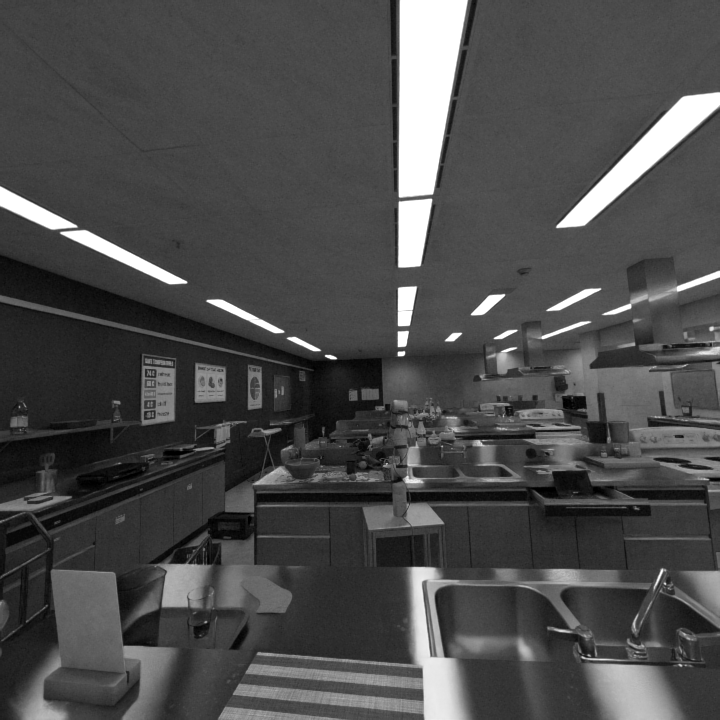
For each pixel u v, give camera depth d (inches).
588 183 75.05
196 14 39.08
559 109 54.56
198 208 79.37
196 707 23.12
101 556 101.89
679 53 45.93
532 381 437.90
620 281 149.76
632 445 115.63
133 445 146.48
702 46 45.08
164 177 67.72
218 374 217.98
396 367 457.21
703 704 21.99
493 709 22.18
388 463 115.67
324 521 99.84
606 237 103.56
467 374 446.96
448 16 40.52
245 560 128.05
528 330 235.96
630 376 280.04
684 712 21.51
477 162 66.71
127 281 126.38
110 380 136.28
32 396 106.95
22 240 91.62
